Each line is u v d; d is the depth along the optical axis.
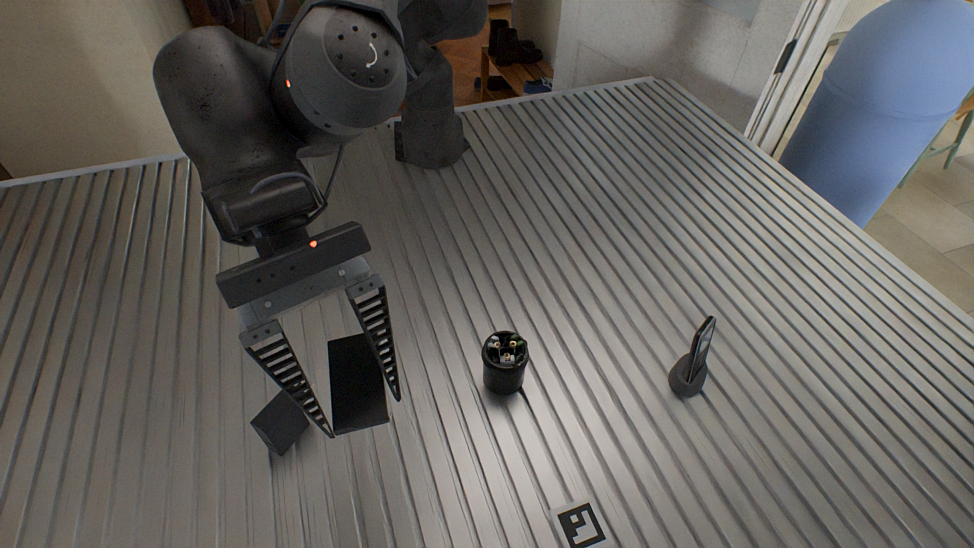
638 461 0.712
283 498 0.666
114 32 1.360
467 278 0.943
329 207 1.072
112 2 1.313
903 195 2.659
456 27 0.949
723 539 0.656
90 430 0.722
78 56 1.370
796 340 0.864
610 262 0.983
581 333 0.863
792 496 0.684
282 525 0.643
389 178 1.146
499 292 0.921
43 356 0.812
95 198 1.072
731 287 0.944
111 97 1.468
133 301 0.885
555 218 1.066
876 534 0.654
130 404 0.751
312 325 0.860
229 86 0.420
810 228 1.066
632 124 1.334
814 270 0.981
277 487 0.687
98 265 0.941
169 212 1.056
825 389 0.800
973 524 0.665
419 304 0.897
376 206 1.078
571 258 0.990
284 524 0.644
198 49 0.412
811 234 1.053
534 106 1.401
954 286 2.216
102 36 1.357
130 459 0.695
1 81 1.351
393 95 0.430
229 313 0.872
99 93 1.450
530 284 0.949
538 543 0.637
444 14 0.920
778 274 0.980
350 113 0.413
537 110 1.388
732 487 0.691
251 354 0.456
